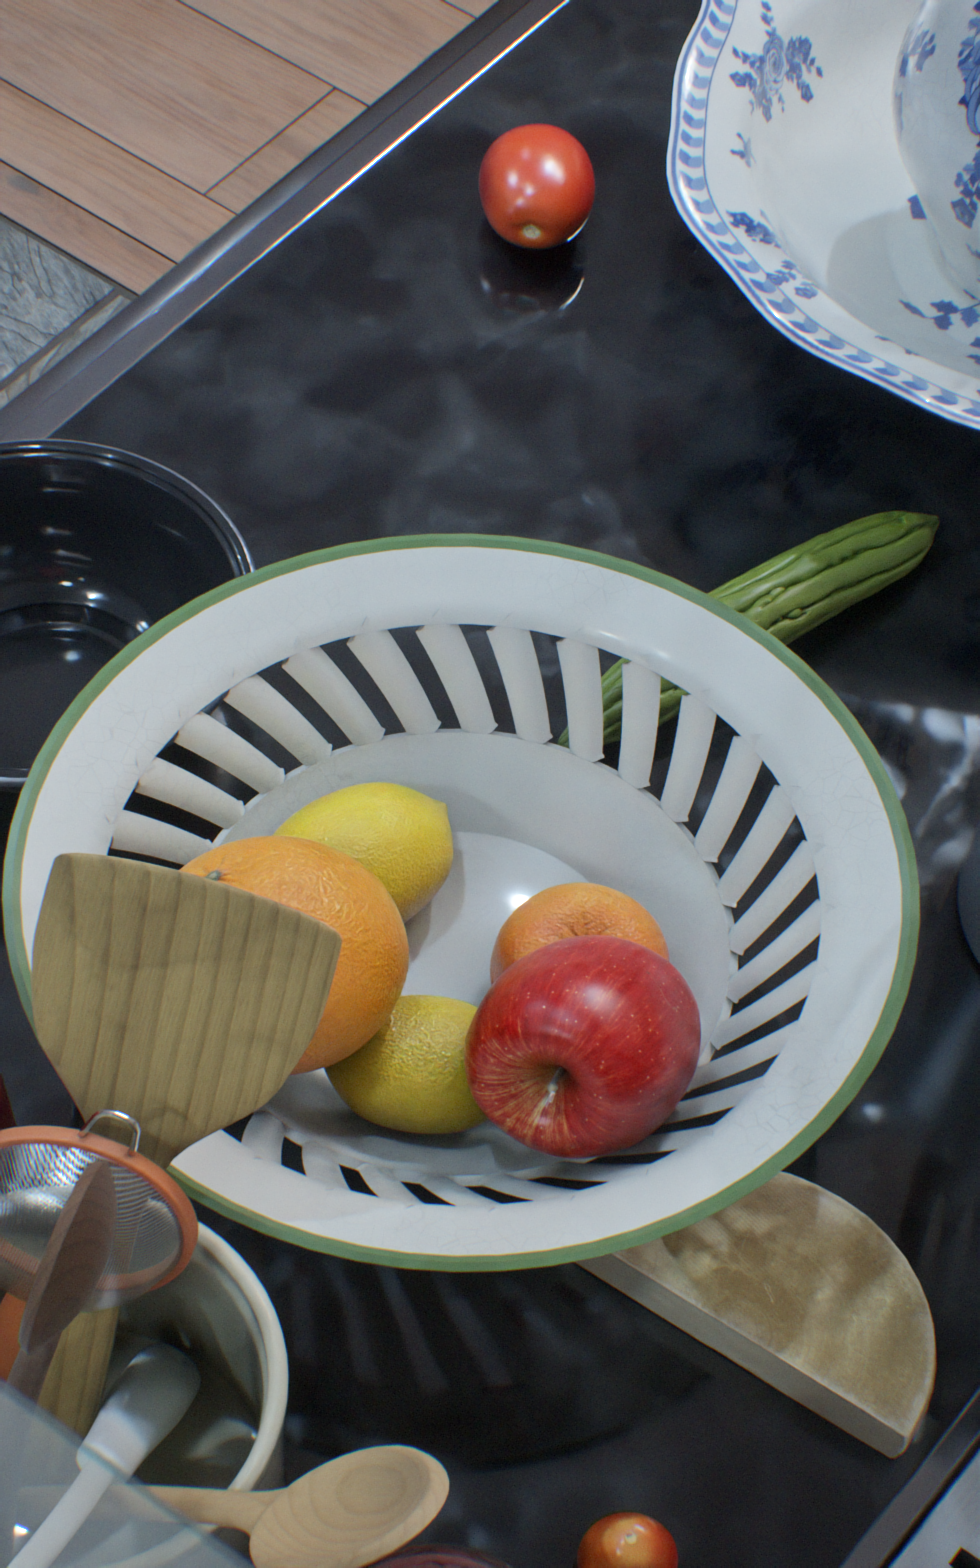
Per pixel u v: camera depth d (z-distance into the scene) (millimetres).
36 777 995
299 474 1226
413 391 1252
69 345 2435
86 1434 930
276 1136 975
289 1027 851
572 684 1065
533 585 1056
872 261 1264
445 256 1294
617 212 1312
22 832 984
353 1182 1055
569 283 1288
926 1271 1045
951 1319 1036
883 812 1002
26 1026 1084
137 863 837
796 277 1172
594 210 1312
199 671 1034
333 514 1216
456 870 1079
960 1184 1064
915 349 1219
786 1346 997
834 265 1243
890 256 1275
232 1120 869
